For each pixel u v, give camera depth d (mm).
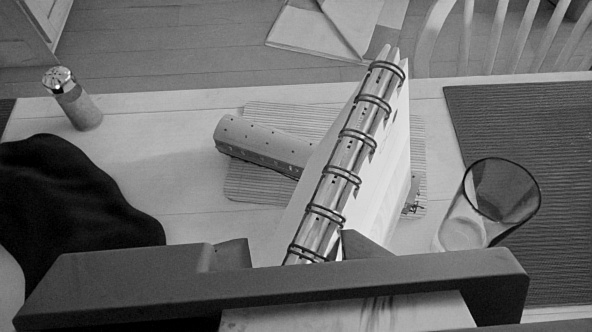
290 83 1578
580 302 412
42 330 75
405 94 151
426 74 732
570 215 462
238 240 124
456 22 1745
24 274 424
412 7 1800
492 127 526
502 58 1632
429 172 495
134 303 70
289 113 540
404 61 137
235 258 106
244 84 1578
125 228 435
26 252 435
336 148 130
